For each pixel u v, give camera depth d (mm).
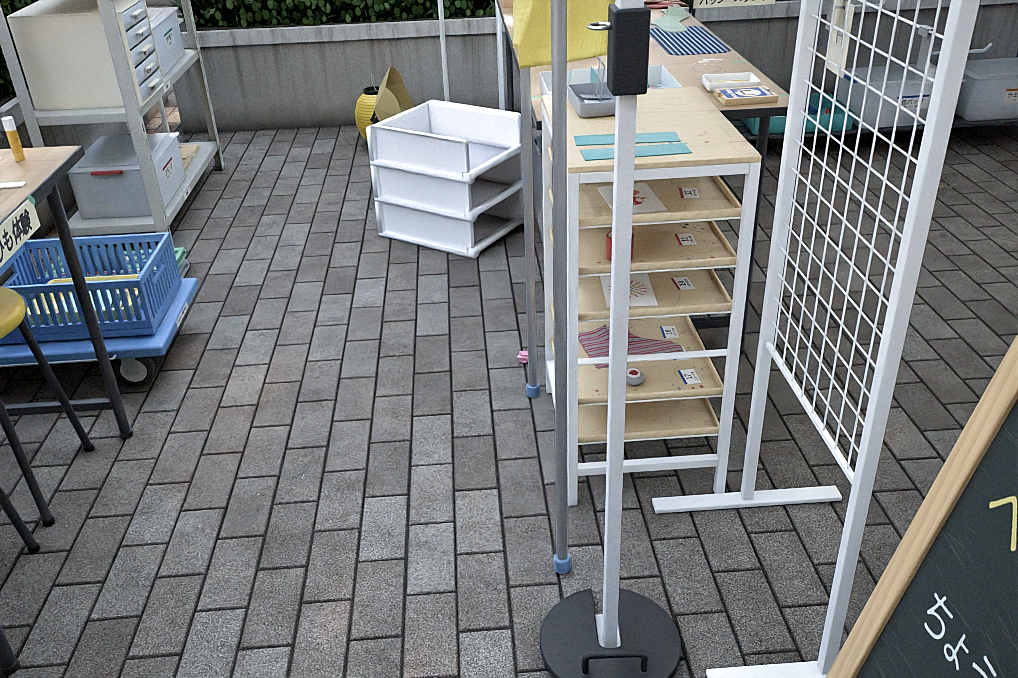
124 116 2919
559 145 1357
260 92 4300
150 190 3042
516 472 2069
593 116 1814
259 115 4354
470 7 4223
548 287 2187
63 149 1958
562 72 1303
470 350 2545
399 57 4260
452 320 2695
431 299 2816
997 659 833
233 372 2487
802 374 2377
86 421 2311
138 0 3001
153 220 3095
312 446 2186
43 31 2843
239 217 3447
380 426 2244
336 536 1909
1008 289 2735
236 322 2732
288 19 4211
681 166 1590
